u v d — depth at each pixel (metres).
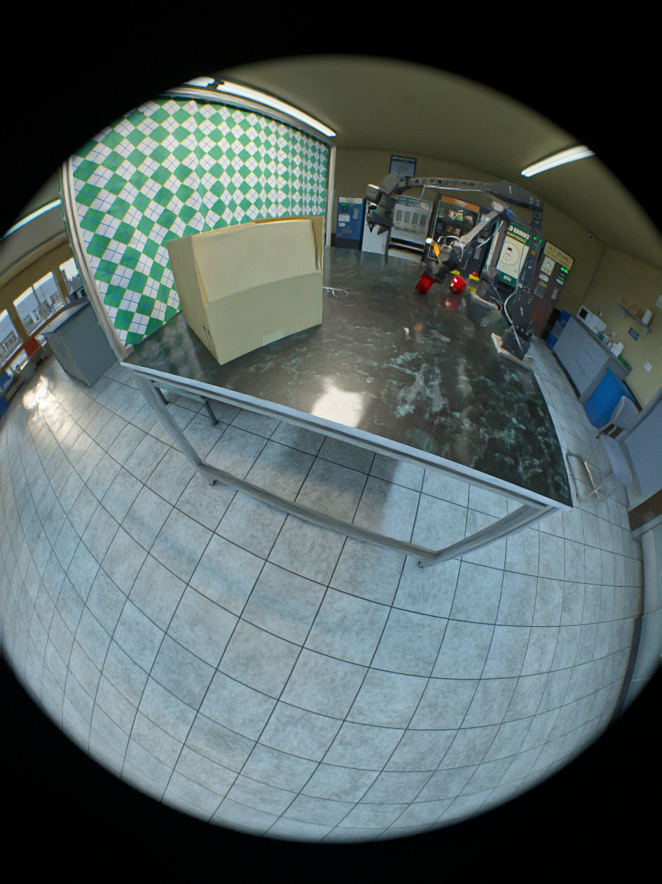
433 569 1.035
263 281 0.402
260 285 0.403
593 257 1.340
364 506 1.225
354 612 0.917
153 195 0.290
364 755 0.439
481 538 0.593
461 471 0.387
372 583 0.999
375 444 0.428
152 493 1.164
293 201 0.903
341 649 0.810
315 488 1.270
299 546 1.088
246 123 0.262
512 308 0.507
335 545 1.101
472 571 1.018
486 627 0.829
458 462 0.362
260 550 1.060
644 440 1.047
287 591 0.958
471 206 1.710
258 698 0.626
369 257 1.285
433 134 0.826
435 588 0.978
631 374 1.230
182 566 0.959
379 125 0.884
